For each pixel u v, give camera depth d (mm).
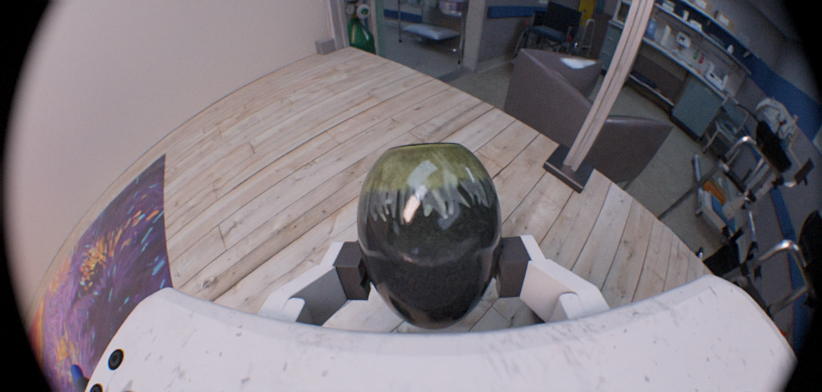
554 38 2137
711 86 1449
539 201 260
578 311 51
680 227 1231
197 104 393
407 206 62
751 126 1160
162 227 225
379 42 1561
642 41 2070
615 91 183
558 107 942
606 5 2410
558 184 276
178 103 354
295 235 232
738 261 339
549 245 226
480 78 2367
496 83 2313
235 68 419
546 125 1054
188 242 217
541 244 227
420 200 61
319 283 74
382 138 323
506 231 237
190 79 349
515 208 255
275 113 373
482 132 333
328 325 180
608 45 2476
